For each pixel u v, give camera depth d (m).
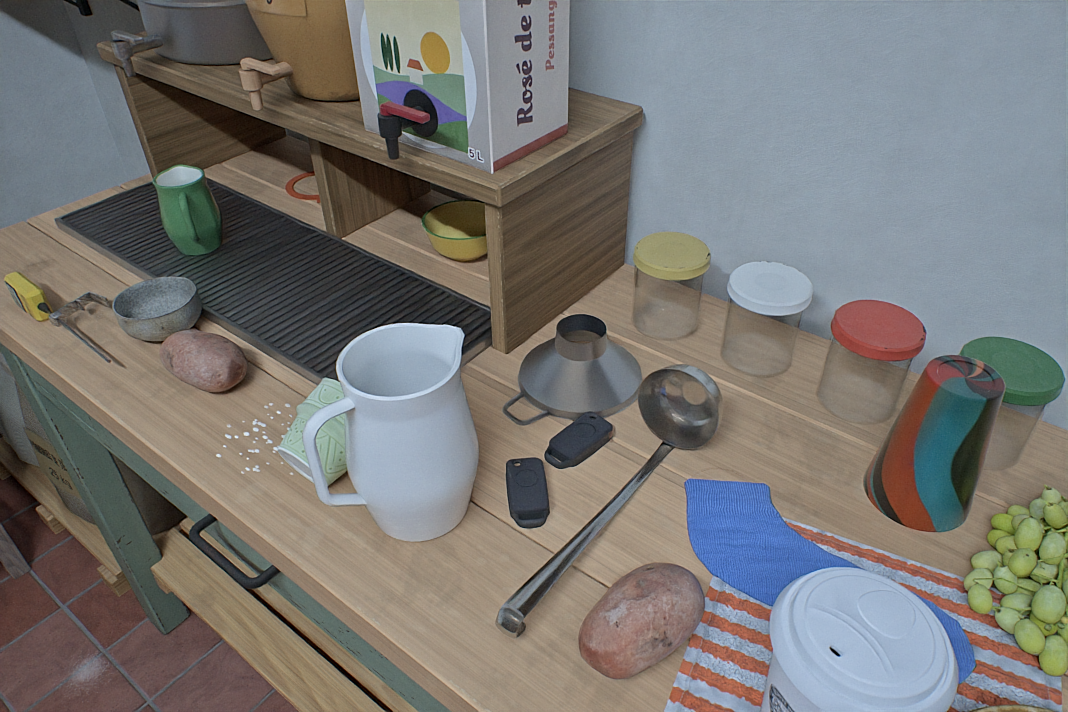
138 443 0.799
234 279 0.989
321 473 0.599
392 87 0.789
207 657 1.533
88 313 0.959
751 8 0.782
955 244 0.772
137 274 1.021
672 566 0.595
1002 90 0.683
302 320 0.917
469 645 0.601
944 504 0.663
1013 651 0.588
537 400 0.810
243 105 0.946
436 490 0.627
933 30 0.693
